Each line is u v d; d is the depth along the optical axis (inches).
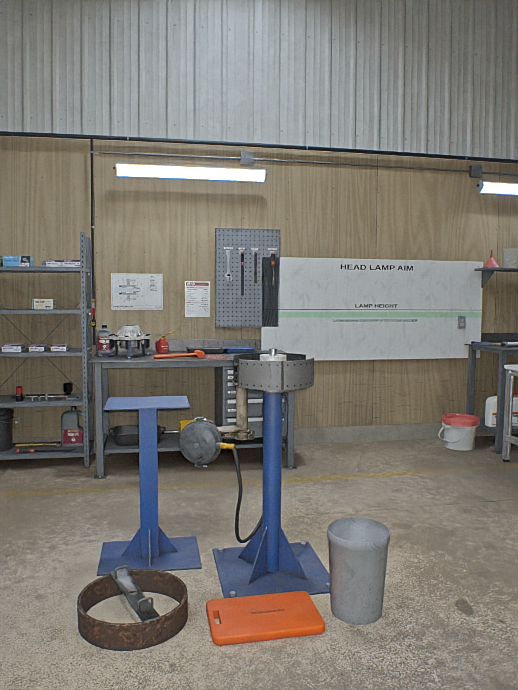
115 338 164.19
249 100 185.80
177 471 167.28
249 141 186.85
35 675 75.24
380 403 202.87
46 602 93.99
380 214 197.11
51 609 91.87
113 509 136.63
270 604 91.65
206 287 186.87
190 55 181.80
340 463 176.30
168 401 109.81
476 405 209.99
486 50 200.19
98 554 112.35
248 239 187.85
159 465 173.11
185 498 144.75
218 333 190.18
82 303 165.51
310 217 192.66
